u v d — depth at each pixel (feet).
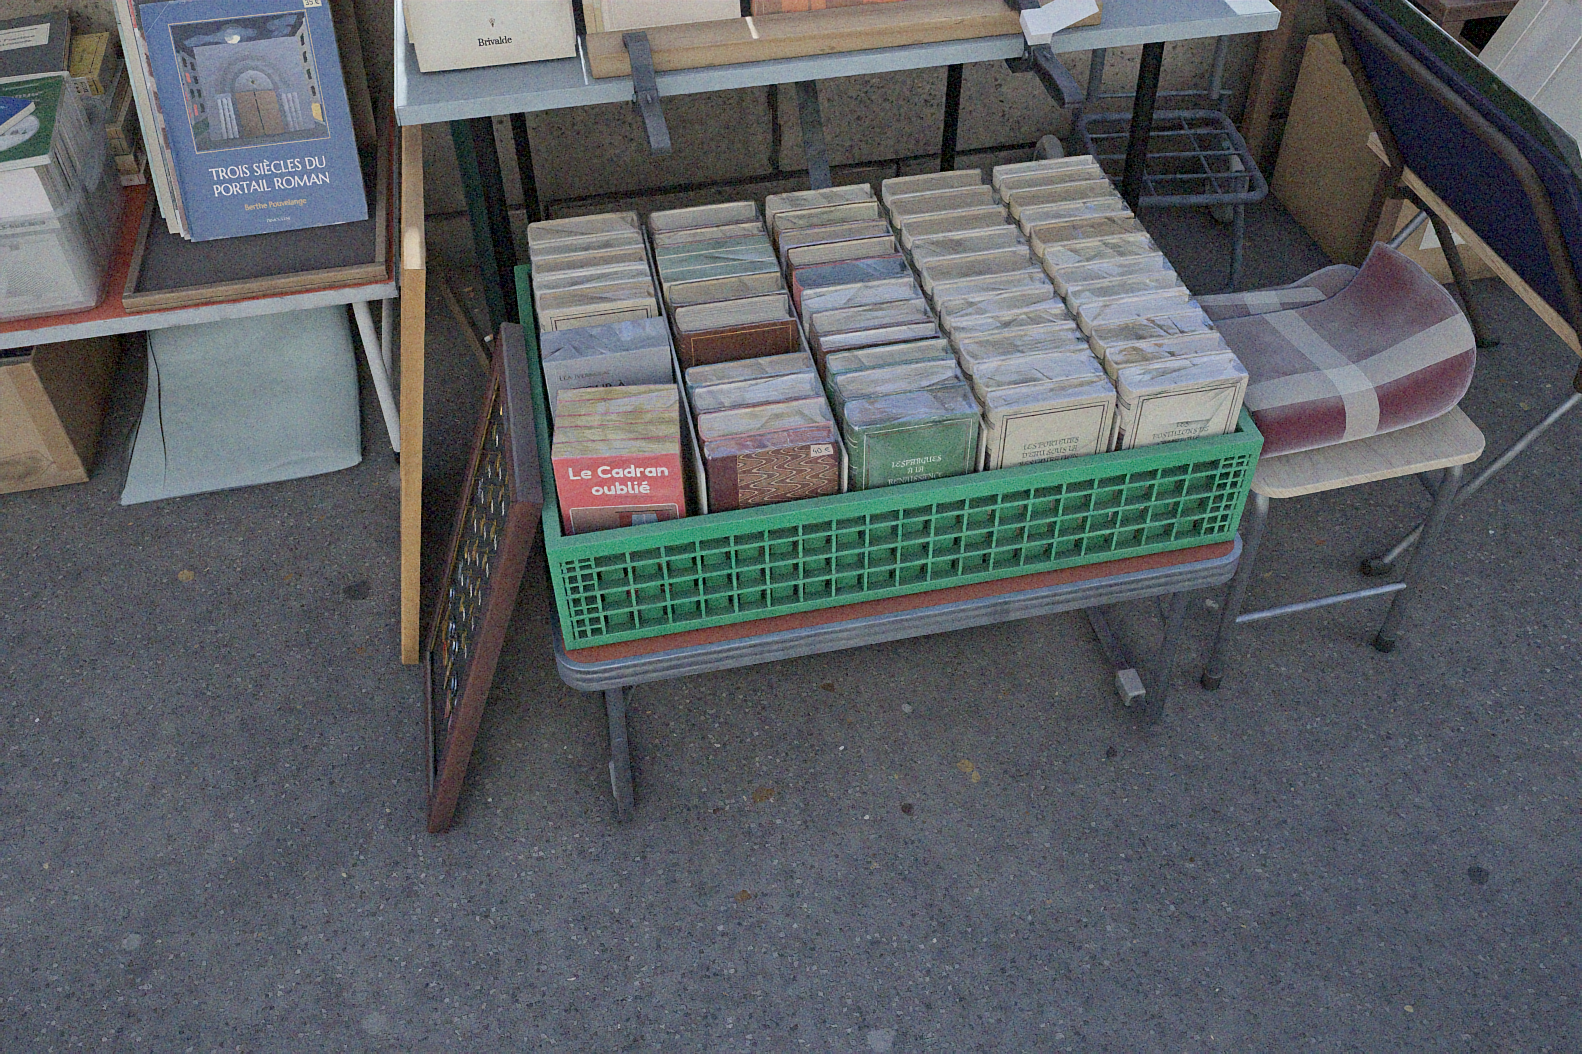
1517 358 6.201
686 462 3.974
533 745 4.740
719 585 3.771
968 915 4.258
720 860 4.408
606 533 3.544
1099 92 6.546
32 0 5.596
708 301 3.984
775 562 3.713
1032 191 4.360
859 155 6.905
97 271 5.073
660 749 4.722
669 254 4.154
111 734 4.794
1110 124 7.083
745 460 3.543
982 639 5.056
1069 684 4.901
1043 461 3.759
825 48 3.895
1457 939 4.174
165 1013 4.058
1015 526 3.810
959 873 4.363
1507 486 5.602
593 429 3.575
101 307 4.992
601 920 4.261
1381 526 5.447
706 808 4.549
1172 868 4.365
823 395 3.694
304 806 4.573
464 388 6.140
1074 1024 4.002
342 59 5.641
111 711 4.866
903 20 3.904
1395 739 4.710
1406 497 5.563
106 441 5.915
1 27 5.475
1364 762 4.644
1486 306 6.486
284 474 5.729
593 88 3.799
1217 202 6.095
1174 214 7.085
